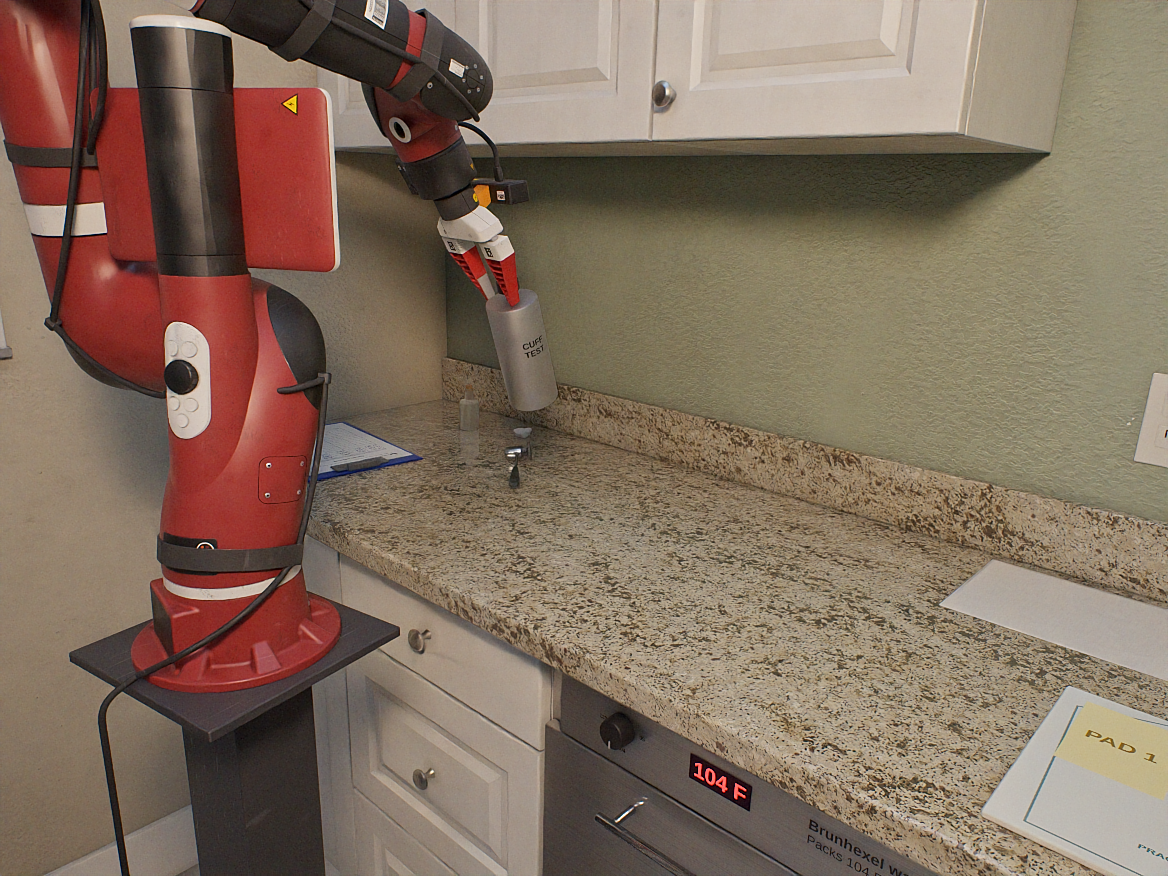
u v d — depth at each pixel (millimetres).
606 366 1683
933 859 677
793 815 811
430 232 1913
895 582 1117
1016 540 1192
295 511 867
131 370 891
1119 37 1020
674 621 996
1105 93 1040
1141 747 775
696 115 1061
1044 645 967
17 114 813
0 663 1451
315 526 1274
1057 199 1096
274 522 843
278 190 781
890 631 988
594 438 1713
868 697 855
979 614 1035
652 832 951
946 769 749
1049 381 1144
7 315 1350
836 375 1353
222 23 759
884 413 1310
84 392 1457
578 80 1185
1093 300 1091
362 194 1767
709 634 969
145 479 1565
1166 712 845
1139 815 688
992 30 864
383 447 1613
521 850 1130
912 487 1280
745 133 1020
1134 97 1021
